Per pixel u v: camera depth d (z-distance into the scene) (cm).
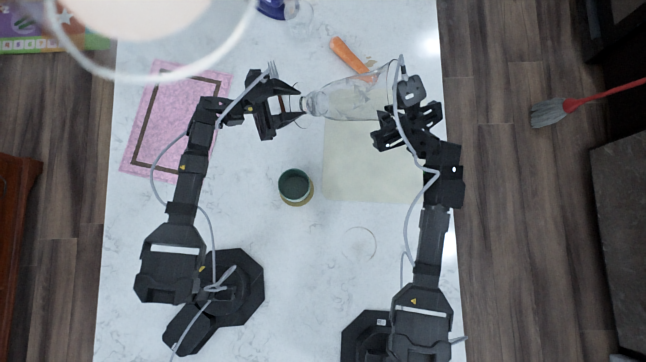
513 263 197.7
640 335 168.1
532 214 202.0
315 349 104.6
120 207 111.8
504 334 191.8
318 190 112.2
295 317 106.1
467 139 209.4
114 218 111.3
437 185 66.7
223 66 119.2
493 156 207.6
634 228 168.7
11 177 187.9
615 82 196.1
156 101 117.0
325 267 108.4
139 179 113.2
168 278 65.3
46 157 209.5
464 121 211.2
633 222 169.2
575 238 199.7
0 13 223.7
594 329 192.0
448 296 106.7
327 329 105.5
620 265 177.3
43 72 218.1
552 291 195.2
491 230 200.7
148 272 65.5
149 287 64.6
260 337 105.2
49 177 207.5
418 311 106.1
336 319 105.9
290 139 115.0
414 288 66.4
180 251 109.5
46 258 200.1
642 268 165.3
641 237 165.3
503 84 214.8
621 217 175.8
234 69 119.0
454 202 67.4
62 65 218.7
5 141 211.2
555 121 197.0
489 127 210.5
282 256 109.0
